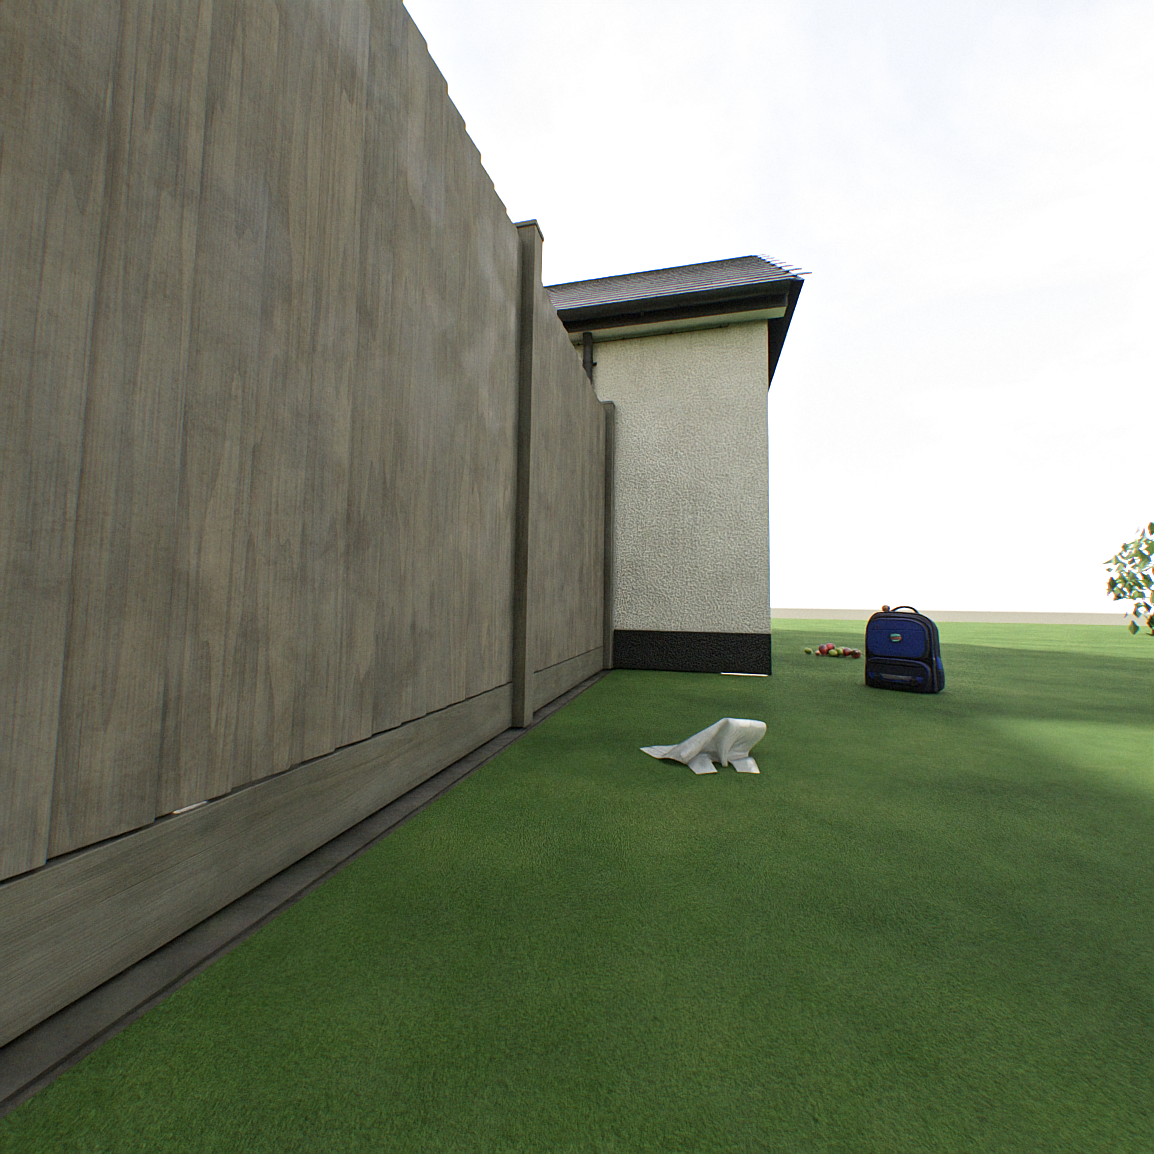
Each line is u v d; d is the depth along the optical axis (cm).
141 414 57.8
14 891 46.7
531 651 176.5
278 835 76.0
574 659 255.2
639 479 342.5
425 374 117.7
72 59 51.4
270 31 74.8
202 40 64.5
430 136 120.4
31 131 48.4
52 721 49.4
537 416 183.4
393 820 96.8
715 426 332.4
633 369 349.1
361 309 96.0
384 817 98.1
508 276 169.3
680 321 333.8
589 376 349.1
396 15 106.0
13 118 47.3
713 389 334.5
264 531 74.4
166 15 60.6
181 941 61.7
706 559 327.7
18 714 47.2
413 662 112.7
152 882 58.5
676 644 327.2
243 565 70.2
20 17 47.8
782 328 392.7
